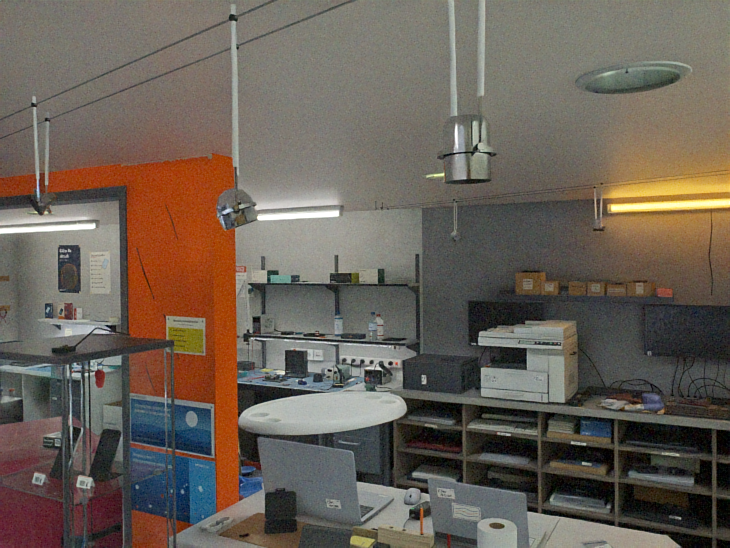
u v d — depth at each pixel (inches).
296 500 89.63
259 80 54.34
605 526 84.68
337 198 156.20
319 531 76.89
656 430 150.05
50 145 82.96
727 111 67.64
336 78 53.99
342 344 200.10
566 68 51.83
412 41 45.08
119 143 82.08
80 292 257.74
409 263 188.73
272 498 87.04
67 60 48.49
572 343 155.37
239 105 62.90
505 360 162.65
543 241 170.10
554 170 111.05
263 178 117.66
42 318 269.56
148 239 96.20
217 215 37.33
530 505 151.00
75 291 259.20
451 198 159.15
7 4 37.97
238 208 36.48
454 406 178.80
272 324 208.57
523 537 74.85
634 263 159.55
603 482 160.33
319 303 203.88
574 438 146.91
